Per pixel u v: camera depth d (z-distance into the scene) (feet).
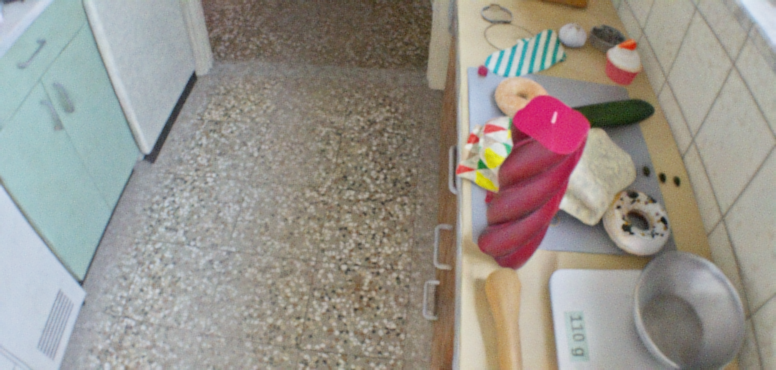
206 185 5.858
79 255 4.530
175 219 5.532
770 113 1.564
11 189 3.428
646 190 2.152
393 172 6.032
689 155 2.243
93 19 4.305
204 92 6.942
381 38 7.799
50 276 4.037
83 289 4.890
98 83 4.612
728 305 1.546
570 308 1.727
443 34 6.289
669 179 2.211
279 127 6.488
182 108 6.728
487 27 2.955
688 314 1.645
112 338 4.560
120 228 5.425
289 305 4.912
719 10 1.917
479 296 1.827
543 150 1.400
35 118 3.664
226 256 5.248
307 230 5.487
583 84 2.626
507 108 2.392
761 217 1.603
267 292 4.996
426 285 4.154
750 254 1.654
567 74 2.691
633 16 2.964
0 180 3.334
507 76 2.622
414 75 7.203
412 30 7.968
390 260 5.269
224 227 5.483
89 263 5.048
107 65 4.771
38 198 3.812
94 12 4.249
